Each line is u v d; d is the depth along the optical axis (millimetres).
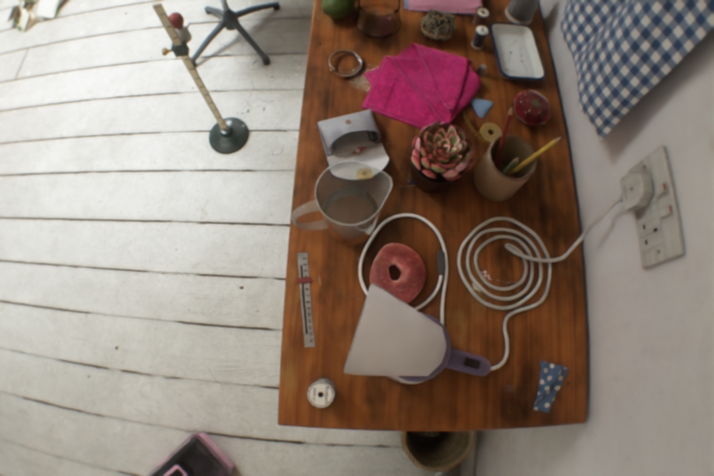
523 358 623
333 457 1328
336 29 784
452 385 614
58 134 1657
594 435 581
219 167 1598
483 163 636
